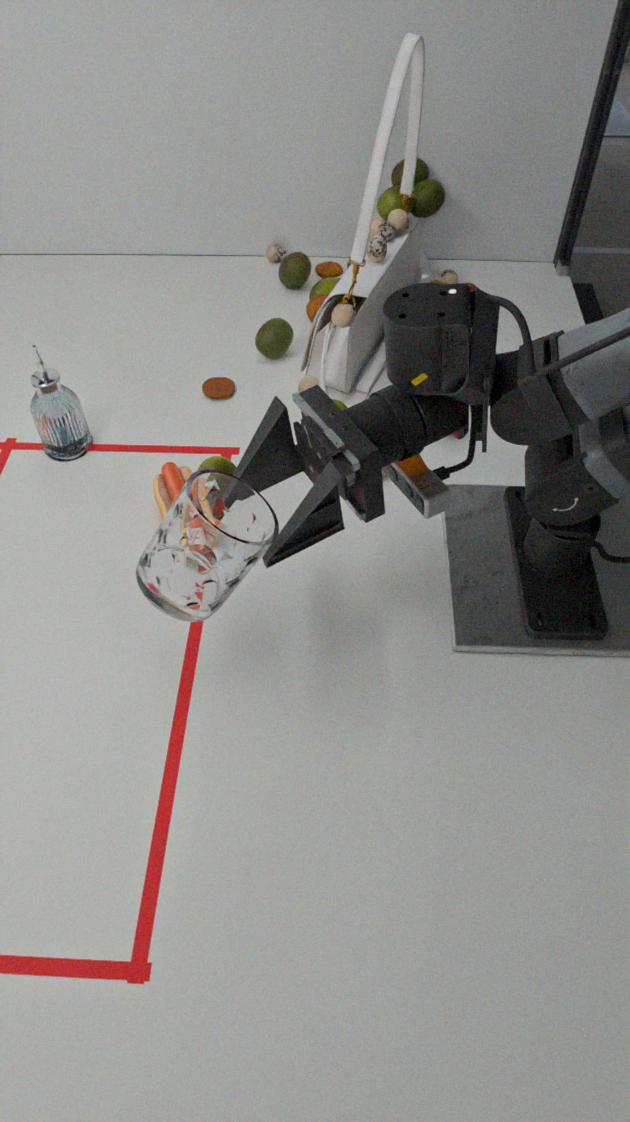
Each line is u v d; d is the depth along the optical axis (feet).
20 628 2.323
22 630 2.318
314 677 2.207
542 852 1.885
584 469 1.980
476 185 3.354
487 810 1.955
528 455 2.161
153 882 1.848
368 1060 1.609
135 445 2.833
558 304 3.400
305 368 3.116
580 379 1.757
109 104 3.146
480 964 1.726
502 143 3.202
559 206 3.409
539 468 2.073
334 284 3.268
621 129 10.609
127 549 2.517
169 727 2.111
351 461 1.787
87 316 3.372
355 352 2.914
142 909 1.808
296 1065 1.605
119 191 3.450
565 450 2.065
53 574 2.454
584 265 8.331
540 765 2.030
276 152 3.281
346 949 1.750
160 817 1.950
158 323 3.330
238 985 1.704
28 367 3.144
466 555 2.443
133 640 2.293
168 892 1.834
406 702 2.154
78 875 1.860
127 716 2.133
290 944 1.758
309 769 2.031
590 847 1.891
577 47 2.892
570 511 2.111
